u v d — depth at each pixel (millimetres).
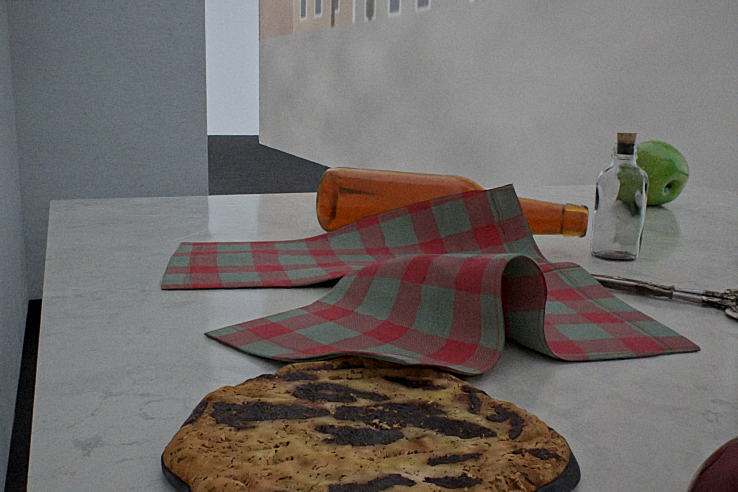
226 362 352
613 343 386
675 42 3406
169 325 402
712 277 544
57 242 594
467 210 589
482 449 253
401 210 602
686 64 3354
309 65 8364
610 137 3845
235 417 269
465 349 359
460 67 5235
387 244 597
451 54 5343
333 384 304
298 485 227
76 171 2335
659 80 3510
